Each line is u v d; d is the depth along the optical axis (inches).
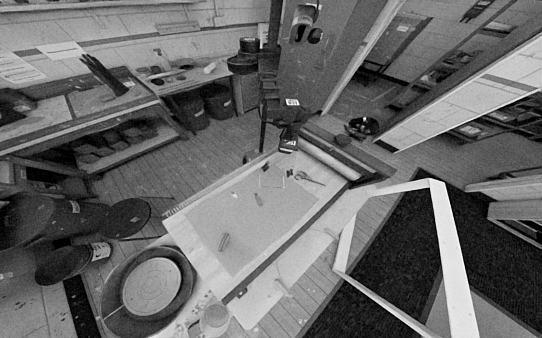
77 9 30.20
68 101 37.55
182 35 46.74
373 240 43.88
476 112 39.29
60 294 29.60
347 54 46.75
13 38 28.04
